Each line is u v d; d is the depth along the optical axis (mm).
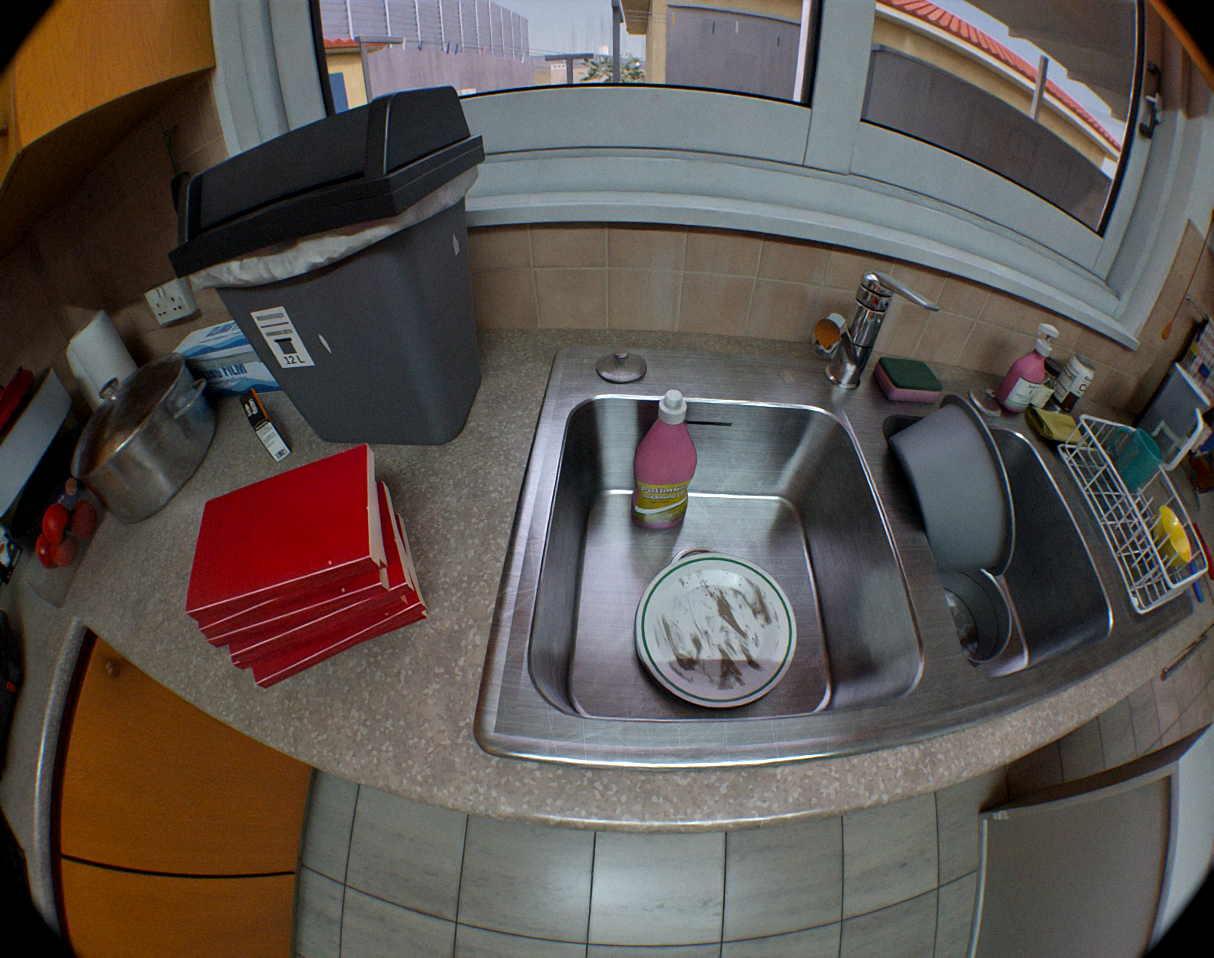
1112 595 294
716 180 496
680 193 516
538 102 439
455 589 359
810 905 666
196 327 608
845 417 502
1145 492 402
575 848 828
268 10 246
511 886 746
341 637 290
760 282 551
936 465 382
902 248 460
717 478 616
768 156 474
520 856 806
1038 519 451
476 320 627
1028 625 434
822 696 436
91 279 438
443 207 318
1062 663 261
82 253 385
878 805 227
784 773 254
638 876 775
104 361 457
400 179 233
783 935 615
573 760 265
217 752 516
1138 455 353
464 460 459
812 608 513
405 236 283
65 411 355
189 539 374
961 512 358
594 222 505
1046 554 425
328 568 243
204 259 244
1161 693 663
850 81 365
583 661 478
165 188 373
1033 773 742
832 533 508
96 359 437
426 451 468
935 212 464
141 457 350
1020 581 471
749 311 589
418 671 308
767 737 272
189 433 429
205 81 262
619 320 619
